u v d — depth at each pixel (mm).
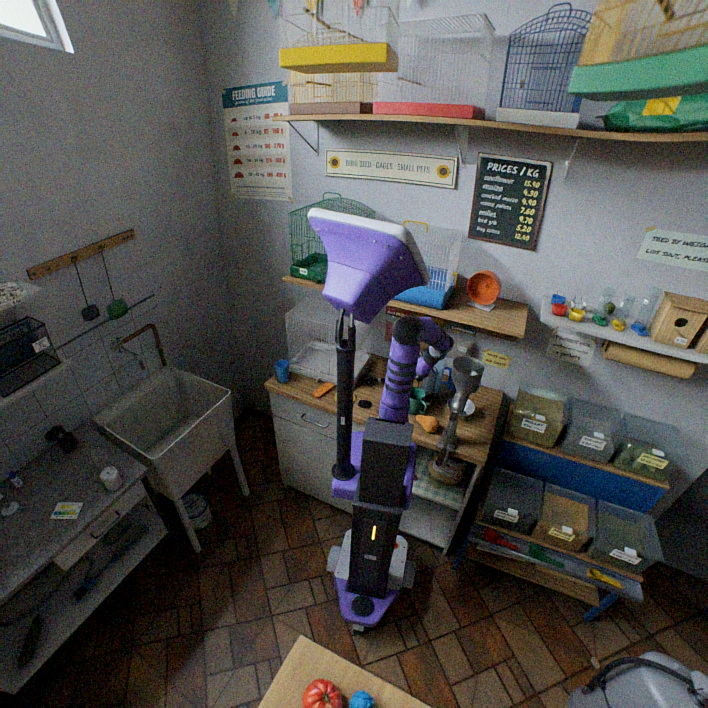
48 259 1358
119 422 1759
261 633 1662
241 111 1766
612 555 1360
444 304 1517
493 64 1196
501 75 1202
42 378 1269
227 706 1399
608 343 1353
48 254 1352
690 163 1074
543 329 1612
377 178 1630
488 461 2132
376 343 2109
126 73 1397
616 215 1245
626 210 1221
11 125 1121
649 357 1262
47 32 1187
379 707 871
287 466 2241
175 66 1581
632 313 1377
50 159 1251
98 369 1709
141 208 1692
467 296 1642
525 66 1154
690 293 1238
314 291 2135
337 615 1746
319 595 1837
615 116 939
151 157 1646
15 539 1163
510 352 1748
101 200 1492
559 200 1324
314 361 2066
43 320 1404
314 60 836
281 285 2228
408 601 1798
